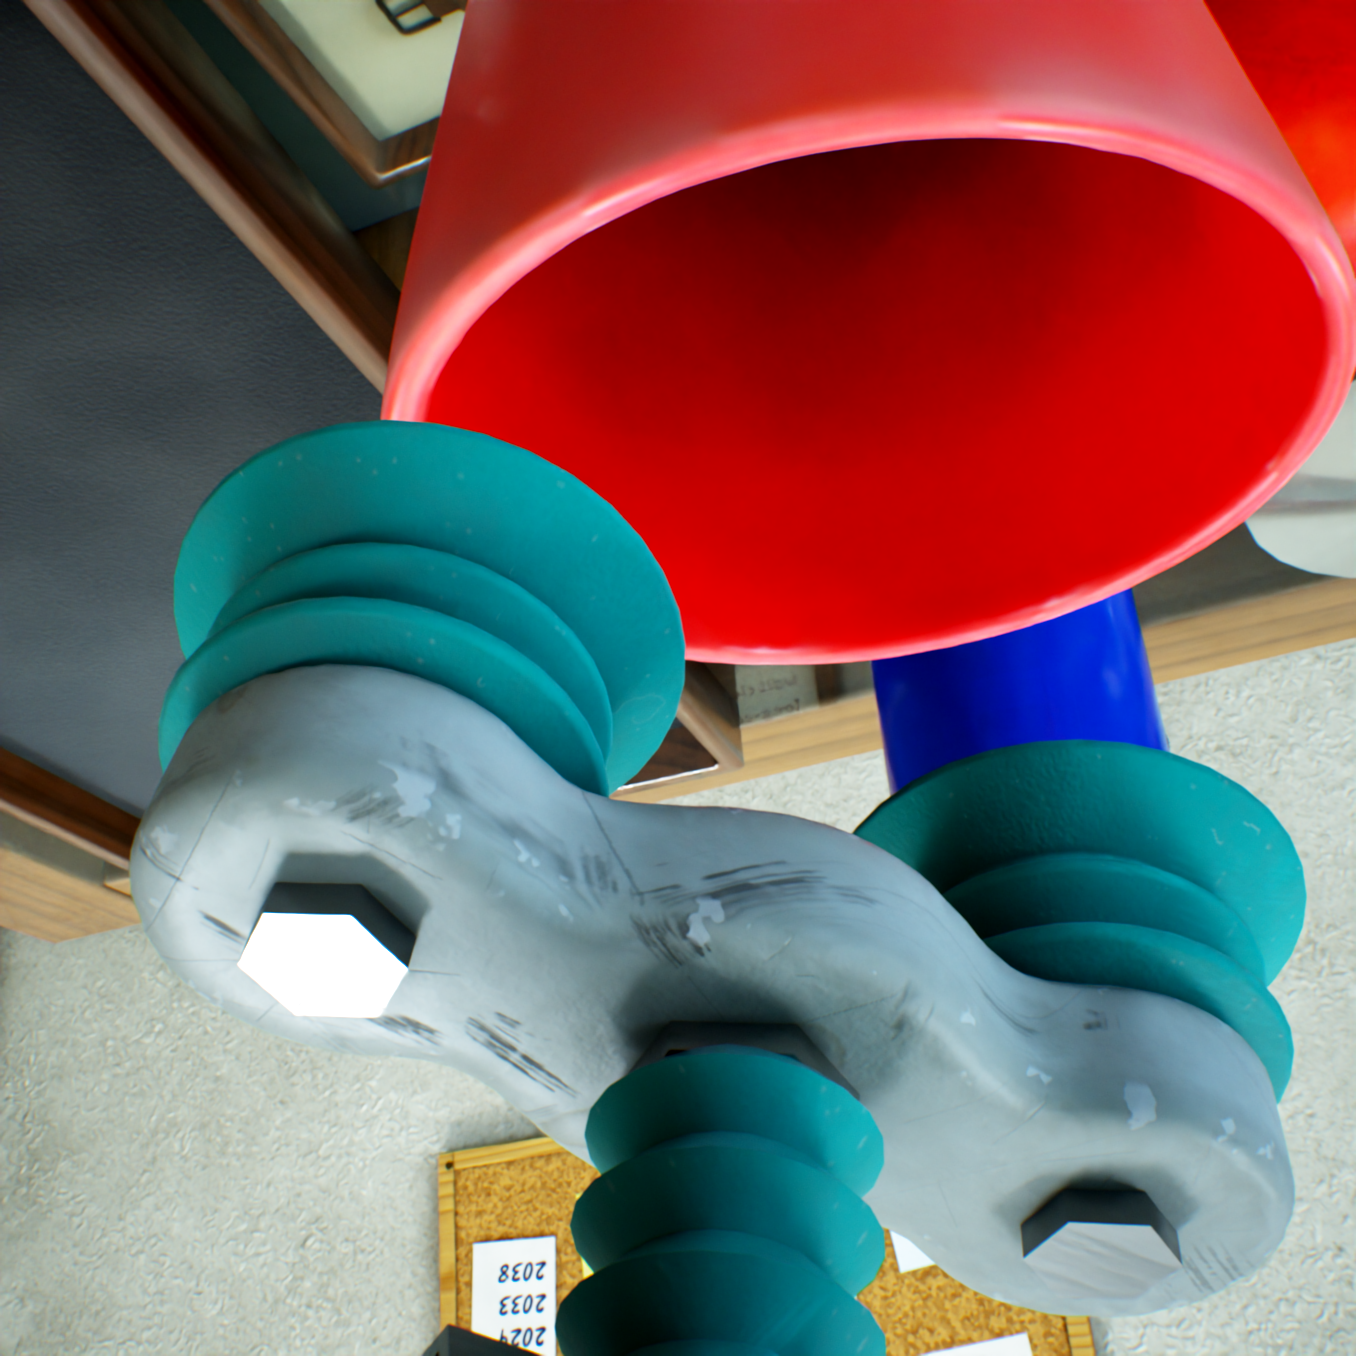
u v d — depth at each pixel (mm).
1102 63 147
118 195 265
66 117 250
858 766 1662
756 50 146
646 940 84
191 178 243
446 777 81
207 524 99
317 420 323
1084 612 342
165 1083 1855
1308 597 435
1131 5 156
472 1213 1628
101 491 339
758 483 238
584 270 234
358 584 91
